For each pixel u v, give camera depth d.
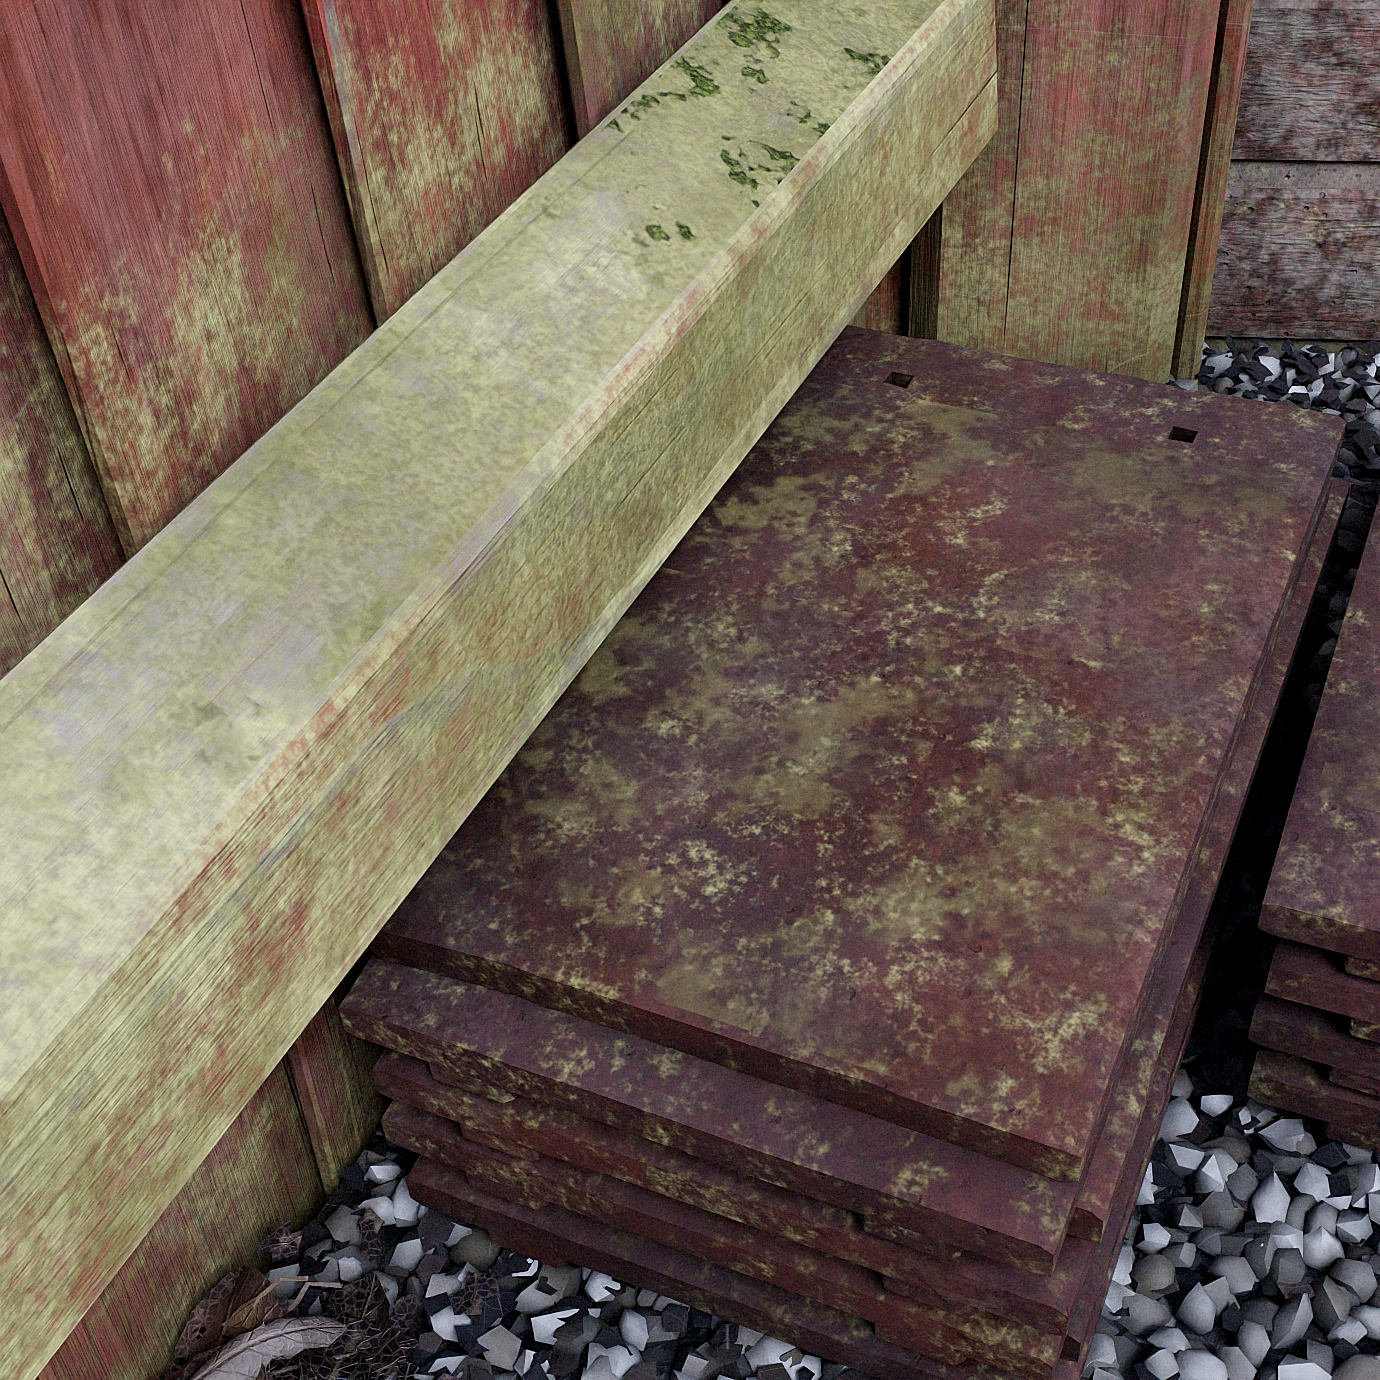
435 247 0.476
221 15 0.399
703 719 0.488
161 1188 0.365
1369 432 0.737
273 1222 0.524
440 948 0.445
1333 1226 0.492
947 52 0.617
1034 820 0.457
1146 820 0.454
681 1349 0.480
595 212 0.500
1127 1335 0.477
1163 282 0.736
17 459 0.375
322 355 0.452
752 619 0.513
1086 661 0.493
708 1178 0.436
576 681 0.501
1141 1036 0.437
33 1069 0.326
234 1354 0.449
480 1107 0.454
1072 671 0.491
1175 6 0.665
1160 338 0.753
